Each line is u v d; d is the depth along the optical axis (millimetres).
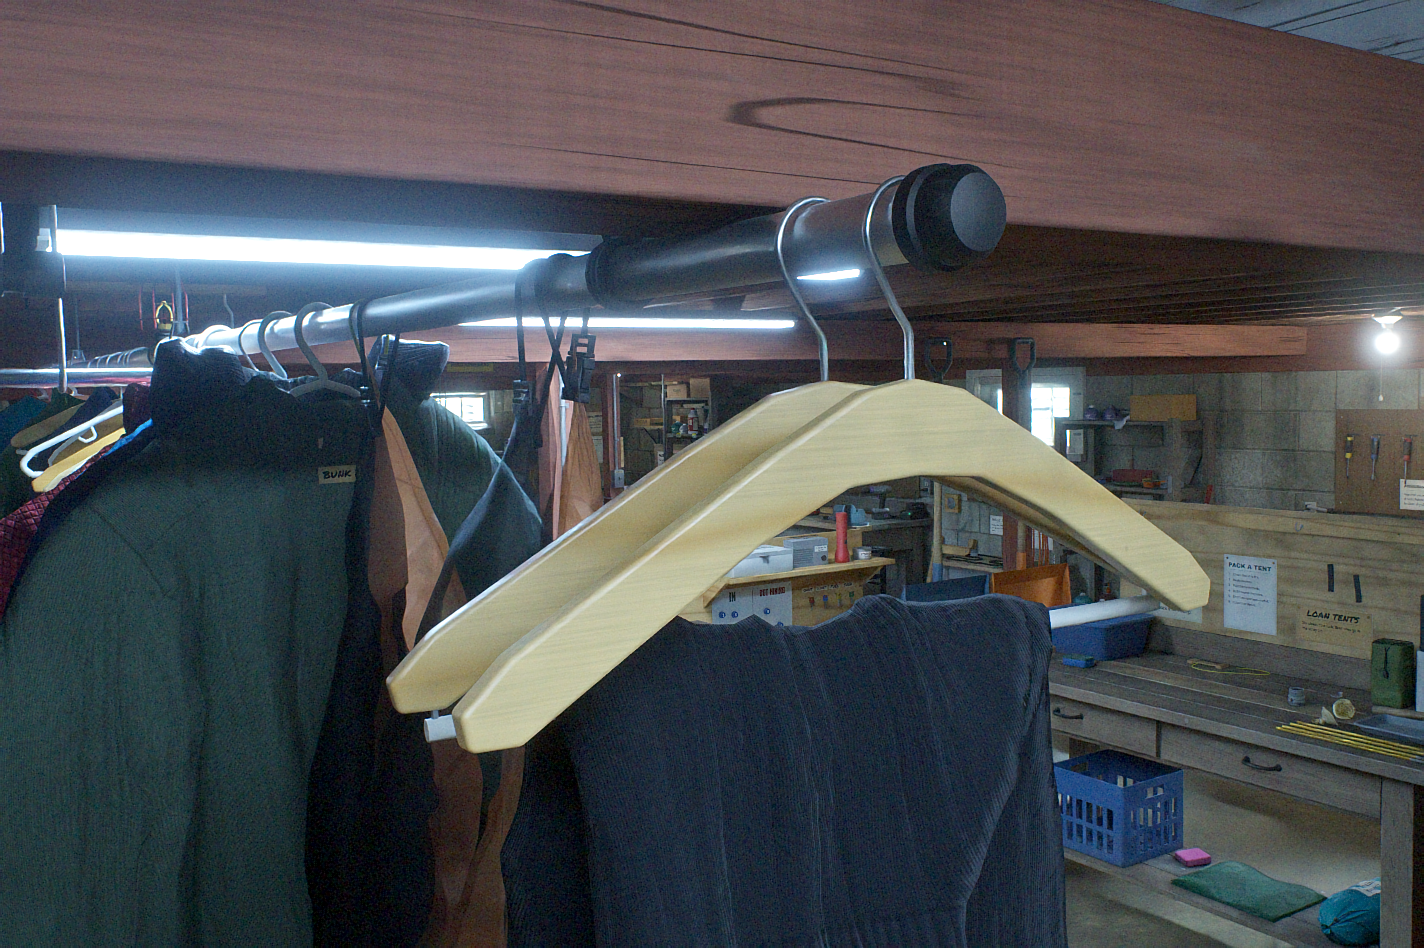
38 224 1520
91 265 3944
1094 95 754
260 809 1207
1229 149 828
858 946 570
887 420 541
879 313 4598
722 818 558
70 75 454
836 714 588
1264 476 6545
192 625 1169
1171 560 662
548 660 450
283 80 495
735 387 10567
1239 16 1125
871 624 613
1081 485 617
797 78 632
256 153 491
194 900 1212
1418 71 951
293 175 509
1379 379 6014
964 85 695
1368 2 1028
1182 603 670
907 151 675
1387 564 3949
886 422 540
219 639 1184
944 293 3740
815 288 3604
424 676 528
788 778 562
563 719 547
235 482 1194
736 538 496
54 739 1117
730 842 560
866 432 534
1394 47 1013
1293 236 871
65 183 516
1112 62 761
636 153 584
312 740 1293
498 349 3919
